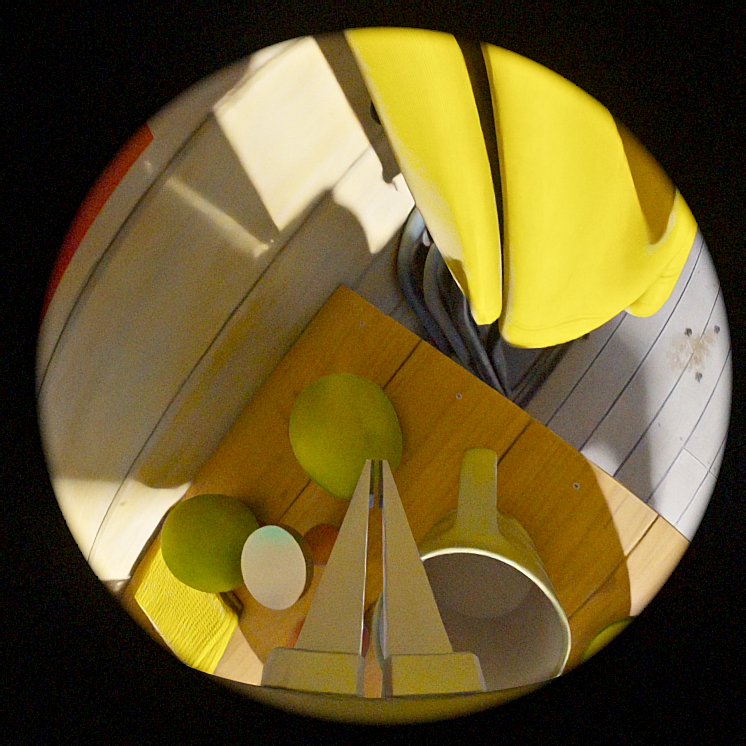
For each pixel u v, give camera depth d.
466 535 0.151
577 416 0.992
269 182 0.221
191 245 0.207
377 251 0.366
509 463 0.249
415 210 0.358
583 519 0.221
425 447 0.275
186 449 0.324
